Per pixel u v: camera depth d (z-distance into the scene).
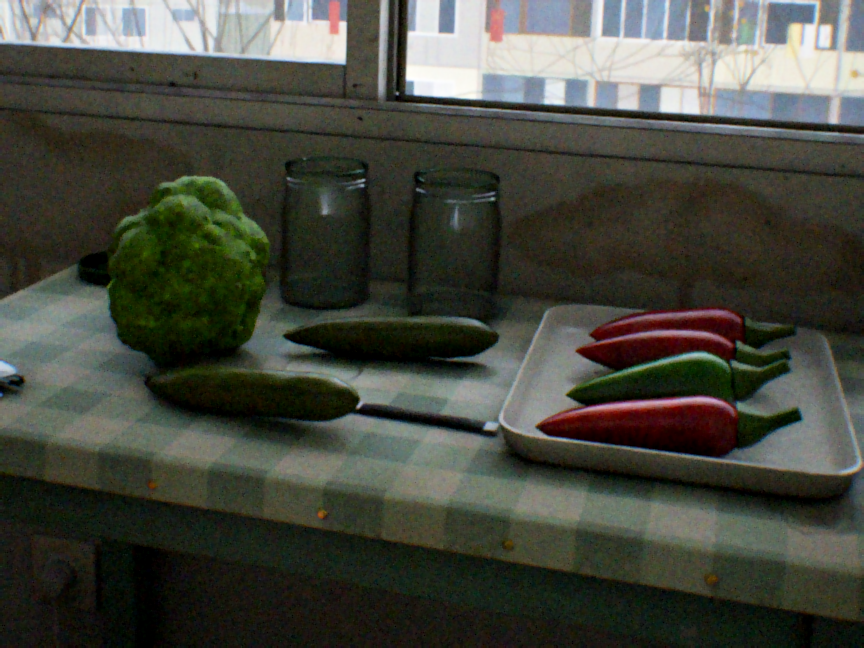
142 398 0.890
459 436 0.839
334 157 1.209
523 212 1.164
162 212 0.931
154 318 0.923
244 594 1.343
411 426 0.854
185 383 0.865
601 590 0.762
